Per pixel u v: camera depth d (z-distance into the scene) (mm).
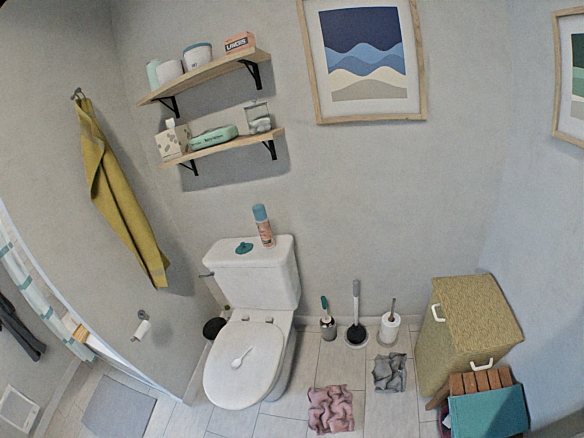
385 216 977
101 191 642
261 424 1030
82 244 614
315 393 1109
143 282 950
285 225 1090
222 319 1440
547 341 457
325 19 508
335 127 775
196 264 1378
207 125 818
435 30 463
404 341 1323
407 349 1273
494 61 463
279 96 723
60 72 329
